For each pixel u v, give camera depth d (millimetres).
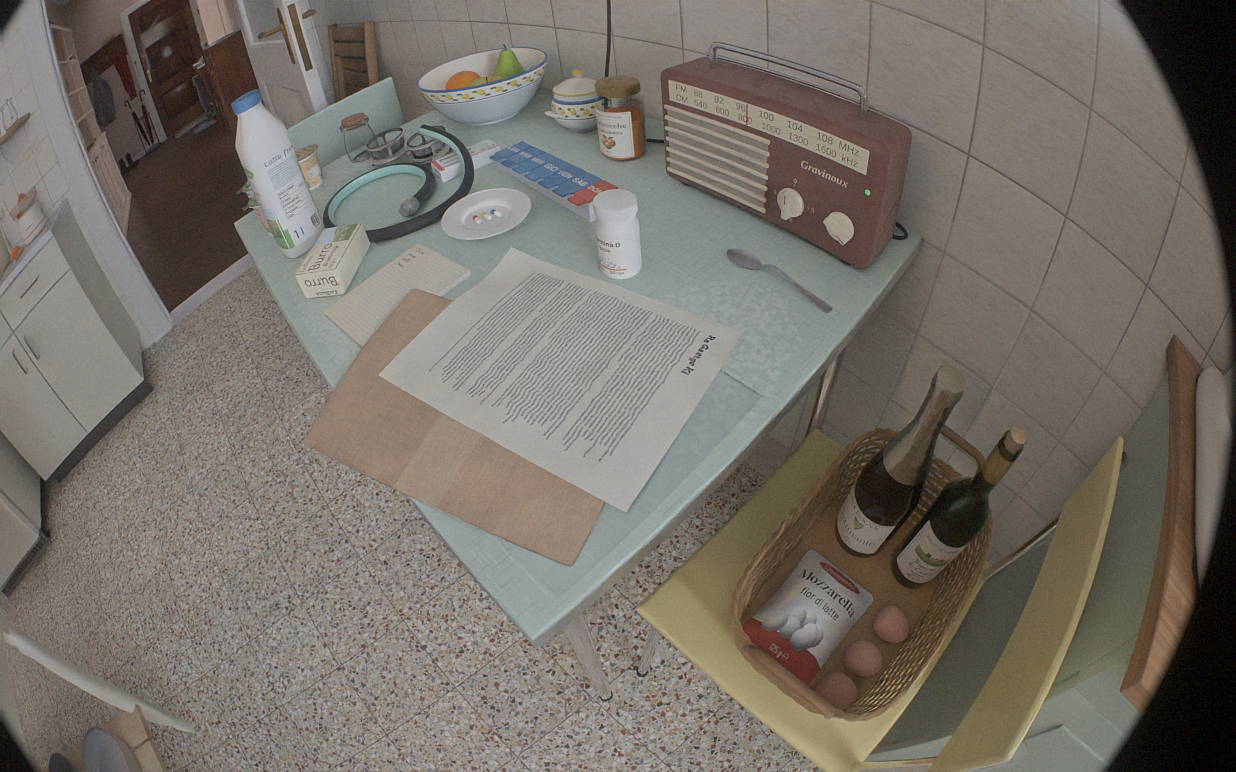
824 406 845
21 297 1036
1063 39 254
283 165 628
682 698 945
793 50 582
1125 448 384
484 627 1098
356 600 1158
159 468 1484
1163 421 280
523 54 945
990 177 461
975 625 666
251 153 585
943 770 261
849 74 542
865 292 537
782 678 418
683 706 933
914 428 480
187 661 1032
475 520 419
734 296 554
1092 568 248
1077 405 478
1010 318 536
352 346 577
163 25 3982
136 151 4742
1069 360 468
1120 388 395
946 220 554
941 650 520
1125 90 211
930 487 598
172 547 1276
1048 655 234
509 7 932
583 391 489
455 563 1206
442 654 1062
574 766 874
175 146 4450
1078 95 282
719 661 587
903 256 570
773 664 427
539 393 493
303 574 1210
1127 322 354
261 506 1354
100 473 1500
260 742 900
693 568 674
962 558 538
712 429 454
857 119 471
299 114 1443
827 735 491
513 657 1047
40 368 1226
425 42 1246
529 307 570
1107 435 437
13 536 1061
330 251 639
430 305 588
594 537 405
